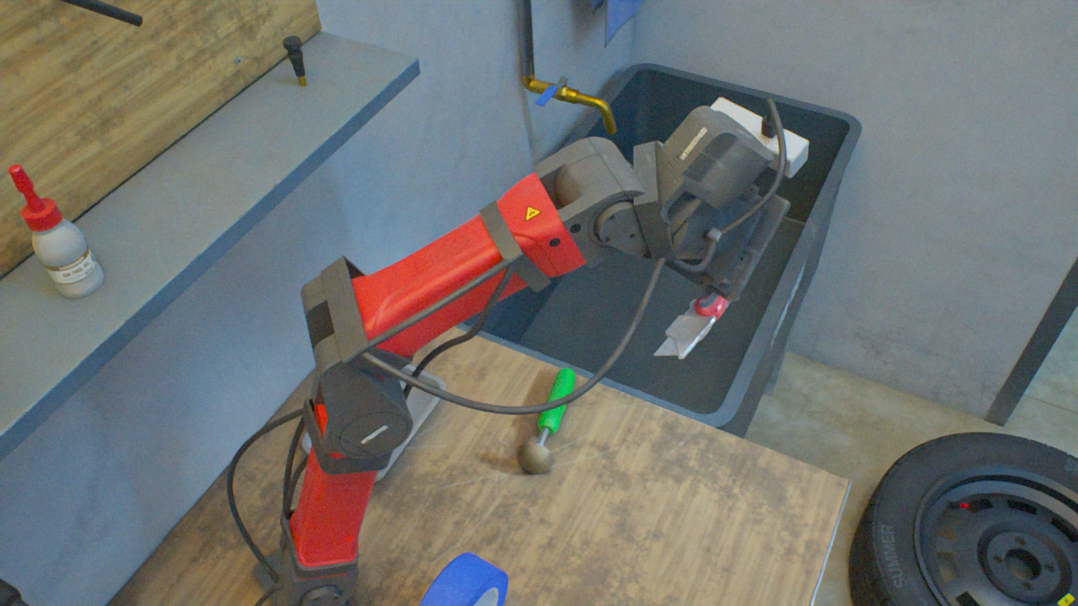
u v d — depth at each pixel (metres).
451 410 1.138
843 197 1.939
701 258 0.748
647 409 1.133
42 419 0.597
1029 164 1.687
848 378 2.286
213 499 1.054
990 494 1.881
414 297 0.627
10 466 0.791
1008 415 2.137
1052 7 1.480
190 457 1.020
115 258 0.683
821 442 2.153
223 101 0.818
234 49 0.809
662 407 1.257
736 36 1.796
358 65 0.866
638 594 0.963
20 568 0.839
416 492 1.056
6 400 0.589
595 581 0.974
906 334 2.120
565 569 0.984
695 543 1.003
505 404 1.143
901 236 1.937
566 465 1.078
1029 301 1.895
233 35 0.802
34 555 0.850
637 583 0.971
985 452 1.889
